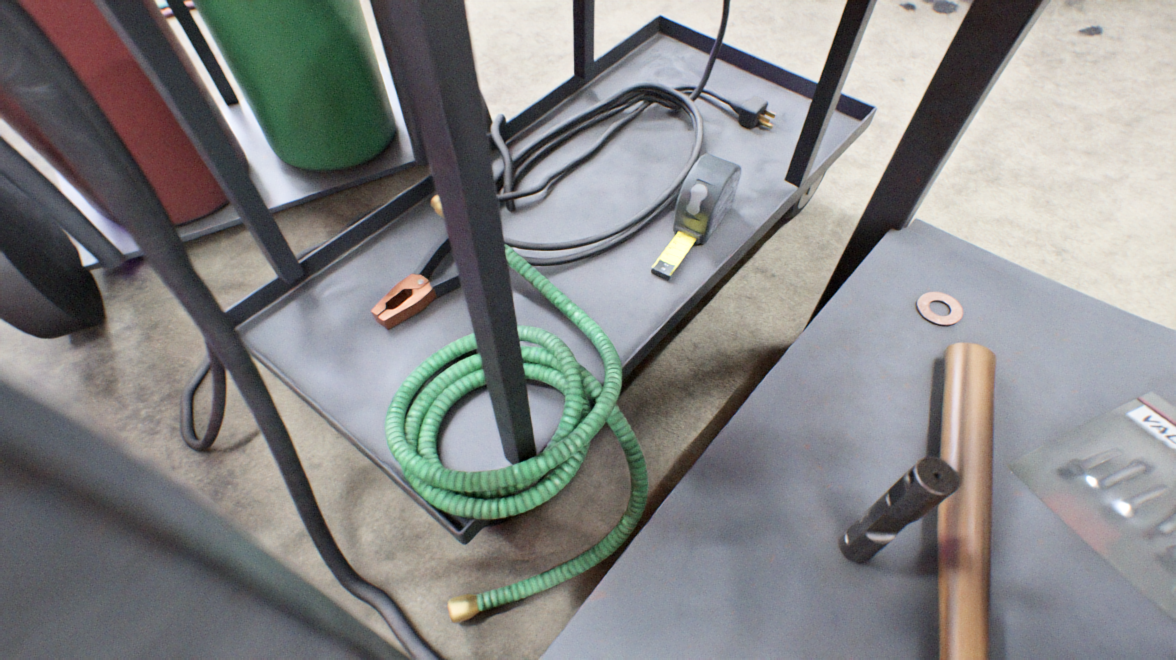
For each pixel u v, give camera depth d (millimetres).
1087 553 439
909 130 532
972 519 423
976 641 385
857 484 461
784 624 410
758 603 416
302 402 781
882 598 419
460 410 626
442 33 237
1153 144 1038
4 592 69
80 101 374
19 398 82
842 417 490
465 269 349
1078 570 433
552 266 731
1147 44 1174
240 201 585
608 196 795
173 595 88
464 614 631
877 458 472
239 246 919
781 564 430
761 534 441
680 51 964
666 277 717
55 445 74
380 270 725
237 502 713
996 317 544
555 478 537
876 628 410
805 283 888
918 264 576
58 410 93
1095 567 434
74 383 796
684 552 433
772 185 806
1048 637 411
